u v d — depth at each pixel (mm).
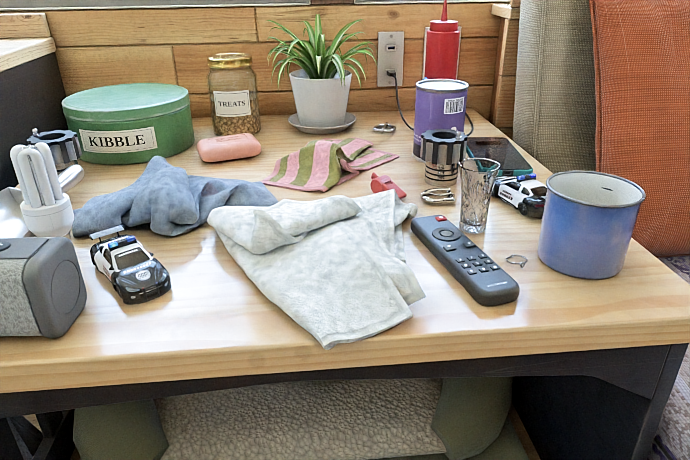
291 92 1017
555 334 433
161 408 753
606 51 748
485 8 979
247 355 412
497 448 726
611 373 490
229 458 688
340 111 906
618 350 478
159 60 966
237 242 511
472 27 992
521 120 881
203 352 407
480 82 1041
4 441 625
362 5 957
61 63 953
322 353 419
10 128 782
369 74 1014
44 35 914
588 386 630
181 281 495
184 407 752
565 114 838
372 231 515
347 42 984
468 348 431
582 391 644
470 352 433
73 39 937
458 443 697
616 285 481
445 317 441
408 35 988
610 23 742
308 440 704
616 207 449
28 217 492
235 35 959
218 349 409
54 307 406
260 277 469
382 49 990
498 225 592
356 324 420
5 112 771
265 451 695
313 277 458
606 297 465
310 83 863
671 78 718
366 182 711
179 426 723
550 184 511
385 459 710
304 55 856
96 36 938
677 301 458
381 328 419
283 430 713
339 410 741
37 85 869
